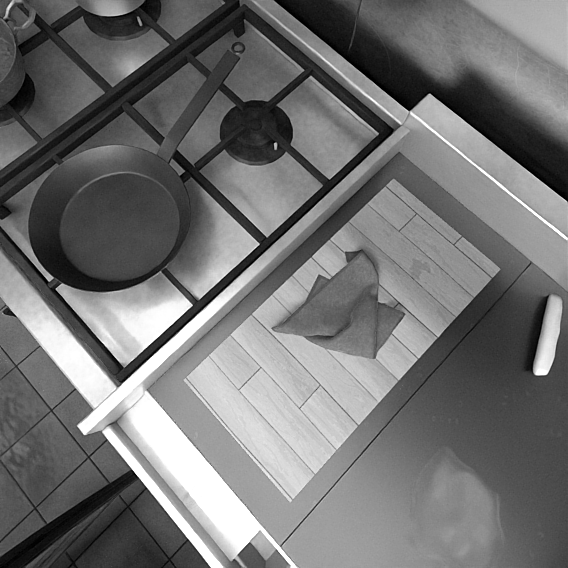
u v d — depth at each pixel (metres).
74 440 1.359
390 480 0.569
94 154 0.646
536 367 0.595
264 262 0.589
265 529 0.553
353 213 0.675
